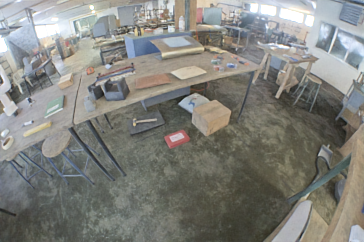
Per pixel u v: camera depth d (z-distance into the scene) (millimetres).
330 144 1409
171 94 1958
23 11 2280
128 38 1382
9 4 1294
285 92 2411
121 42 2828
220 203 1042
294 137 1544
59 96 819
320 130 1623
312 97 2364
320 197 924
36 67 1944
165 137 1519
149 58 1265
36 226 679
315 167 1189
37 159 1242
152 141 1534
